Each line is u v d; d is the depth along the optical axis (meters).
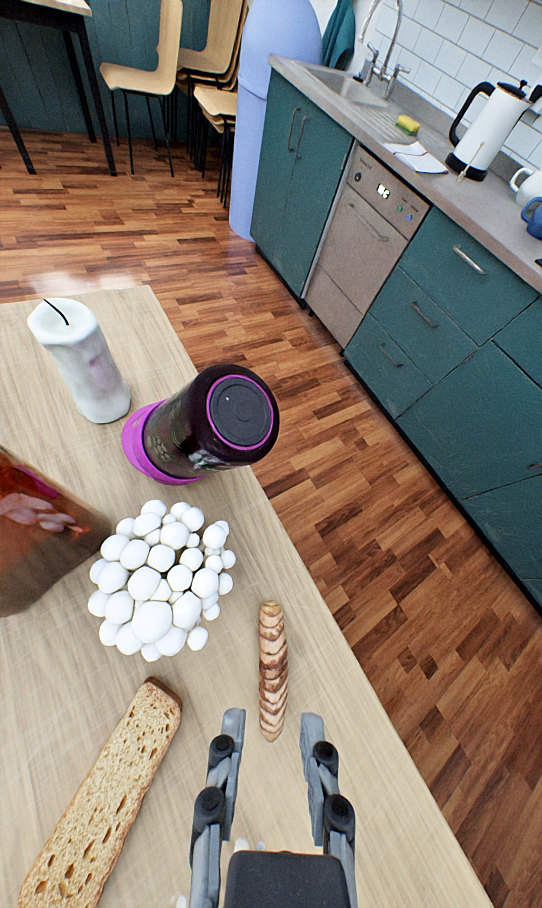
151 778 0.180
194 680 0.218
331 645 0.250
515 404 1.007
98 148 2.260
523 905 0.847
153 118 2.444
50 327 0.208
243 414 0.179
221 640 0.233
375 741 0.226
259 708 0.219
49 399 0.293
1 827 0.167
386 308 1.300
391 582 1.202
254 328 1.723
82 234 1.754
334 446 1.458
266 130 1.517
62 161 2.063
